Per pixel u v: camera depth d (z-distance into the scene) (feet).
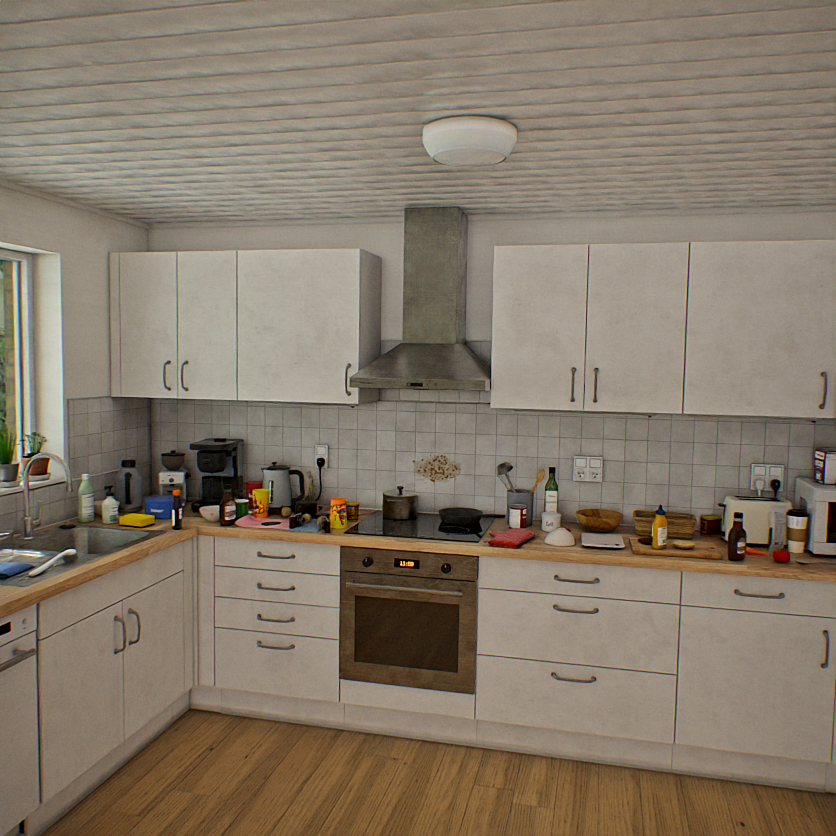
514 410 11.359
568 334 10.913
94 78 6.388
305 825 9.157
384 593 10.939
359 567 10.999
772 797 9.908
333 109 7.095
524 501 11.744
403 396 12.699
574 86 6.425
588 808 9.597
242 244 13.197
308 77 6.294
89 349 12.129
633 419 11.884
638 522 11.266
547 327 10.974
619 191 10.312
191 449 12.377
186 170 9.527
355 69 6.096
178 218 12.919
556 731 10.798
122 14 5.180
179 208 12.043
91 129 7.847
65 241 11.512
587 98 6.683
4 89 6.691
